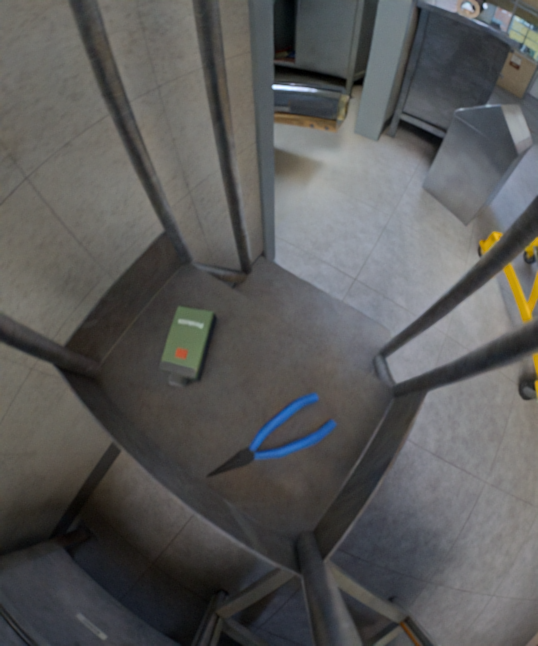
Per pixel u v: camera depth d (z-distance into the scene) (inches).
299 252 38.59
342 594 18.97
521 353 5.16
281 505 11.17
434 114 44.67
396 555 20.93
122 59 7.25
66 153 8.18
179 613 17.15
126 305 14.20
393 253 38.68
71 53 5.25
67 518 20.11
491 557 18.25
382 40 31.73
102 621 9.22
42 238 9.31
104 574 18.58
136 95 9.22
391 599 17.52
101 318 12.79
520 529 19.25
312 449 12.43
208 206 19.70
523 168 55.95
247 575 20.55
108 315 13.20
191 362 13.38
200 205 18.81
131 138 8.47
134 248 15.40
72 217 10.33
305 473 11.90
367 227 40.85
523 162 57.99
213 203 20.02
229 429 12.89
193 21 8.17
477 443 26.28
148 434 12.61
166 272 16.06
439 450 26.45
